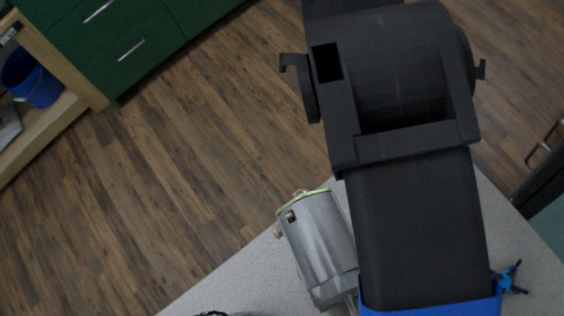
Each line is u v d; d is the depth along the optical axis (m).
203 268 1.551
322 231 0.461
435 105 0.166
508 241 0.550
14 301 1.647
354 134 0.160
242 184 1.642
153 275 1.576
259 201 1.605
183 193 1.676
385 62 0.162
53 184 1.821
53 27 1.336
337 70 0.220
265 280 0.601
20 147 1.781
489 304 0.144
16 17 1.274
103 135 1.857
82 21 1.404
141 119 1.843
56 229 1.734
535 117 1.503
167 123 1.808
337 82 0.163
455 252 0.153
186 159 1.727
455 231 0.154
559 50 1.580
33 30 1.364
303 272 0.463
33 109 1.847
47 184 1.829
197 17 1.762
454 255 0.153
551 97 1.516
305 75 0.180
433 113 0.168
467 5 1.744
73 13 1.353
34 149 1.822
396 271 0.156
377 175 0.162
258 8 1.943
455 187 0.156
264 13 1.924
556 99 1.508
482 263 0.152
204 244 1.584
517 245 0.545
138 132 1.822
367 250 0.160
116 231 1.673
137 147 1.795
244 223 1.585
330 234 0.459
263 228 1.564
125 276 1.595
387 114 0.168
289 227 0.479
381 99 0.165
